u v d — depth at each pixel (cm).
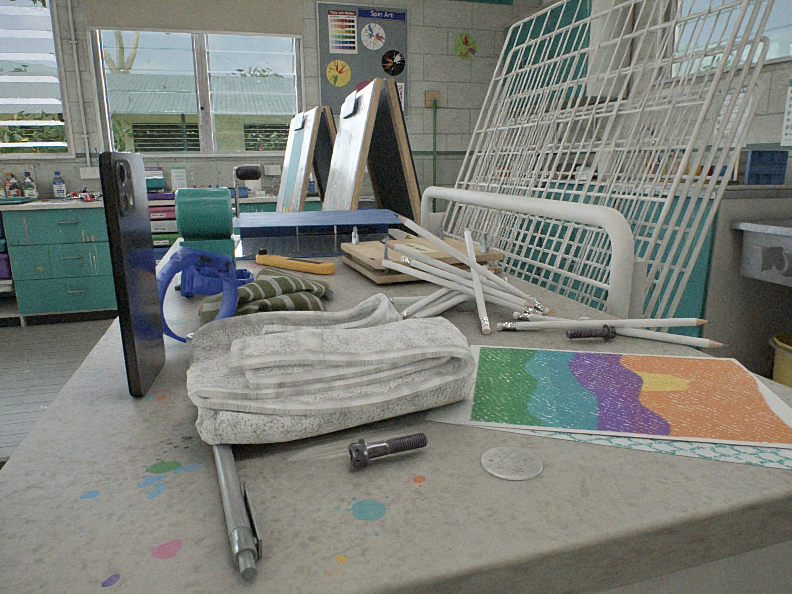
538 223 354.0
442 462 28.6
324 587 20.1
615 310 62.6
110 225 33.4
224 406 28.7
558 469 27.9
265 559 21.6
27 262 327.5
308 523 23.8
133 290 35.7
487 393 36.9
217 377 30.8
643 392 36.8
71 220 329.0
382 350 33.0
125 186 34.7
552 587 22.5
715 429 31.6
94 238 334.9
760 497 25.3
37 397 234.1
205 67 385.0
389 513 24.5
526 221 95.9
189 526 23.6
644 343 47.1
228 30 377.7
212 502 25.3
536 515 24.2
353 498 25.5
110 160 32.6
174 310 58.8
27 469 28.0
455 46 426.1
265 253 85.2
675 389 37.2
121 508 24.8
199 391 28.4
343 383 31.5
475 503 25.1
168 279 44.6
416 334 34.5
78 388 38.3
